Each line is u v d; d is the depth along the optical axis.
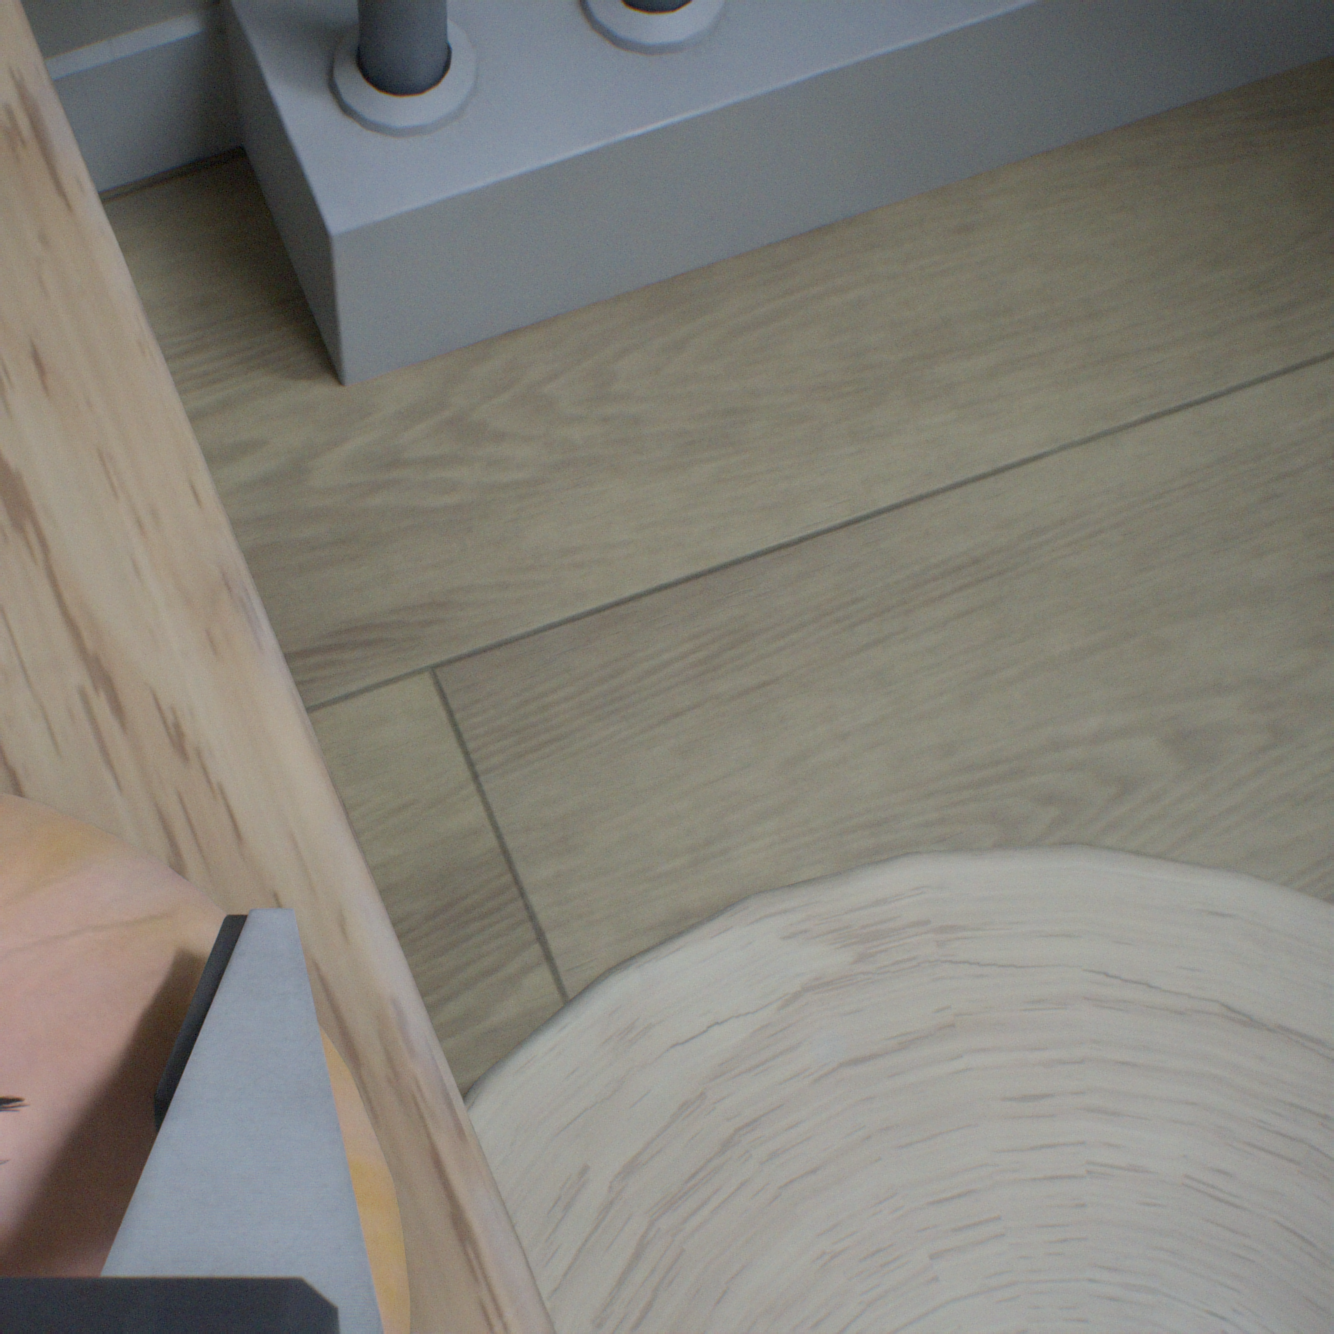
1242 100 1.144
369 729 1.060
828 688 1.061
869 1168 0.542
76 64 1.062
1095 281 1.118
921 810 1.044
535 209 1.032
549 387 1.108
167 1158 0.162
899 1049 0.550
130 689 0.271
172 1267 0.148
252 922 0.201
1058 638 1.066
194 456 0.280
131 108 1.098
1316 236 1.122
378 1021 0.259
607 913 1.033
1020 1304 0.531
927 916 0.560
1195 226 1.125
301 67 1.021
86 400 0.282
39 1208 0.192
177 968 0.209
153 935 0.210
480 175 1.003
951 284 1.119
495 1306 0.249
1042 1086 0.546
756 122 1.031
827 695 1.060
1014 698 1.058
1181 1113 0.544
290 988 0.188
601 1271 0.537
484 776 1.053
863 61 1.018
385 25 0.965
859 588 1.075
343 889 0.263
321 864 0.264
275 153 1.059
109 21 1.053
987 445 1.094
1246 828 1.038
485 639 1.072
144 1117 0.198
